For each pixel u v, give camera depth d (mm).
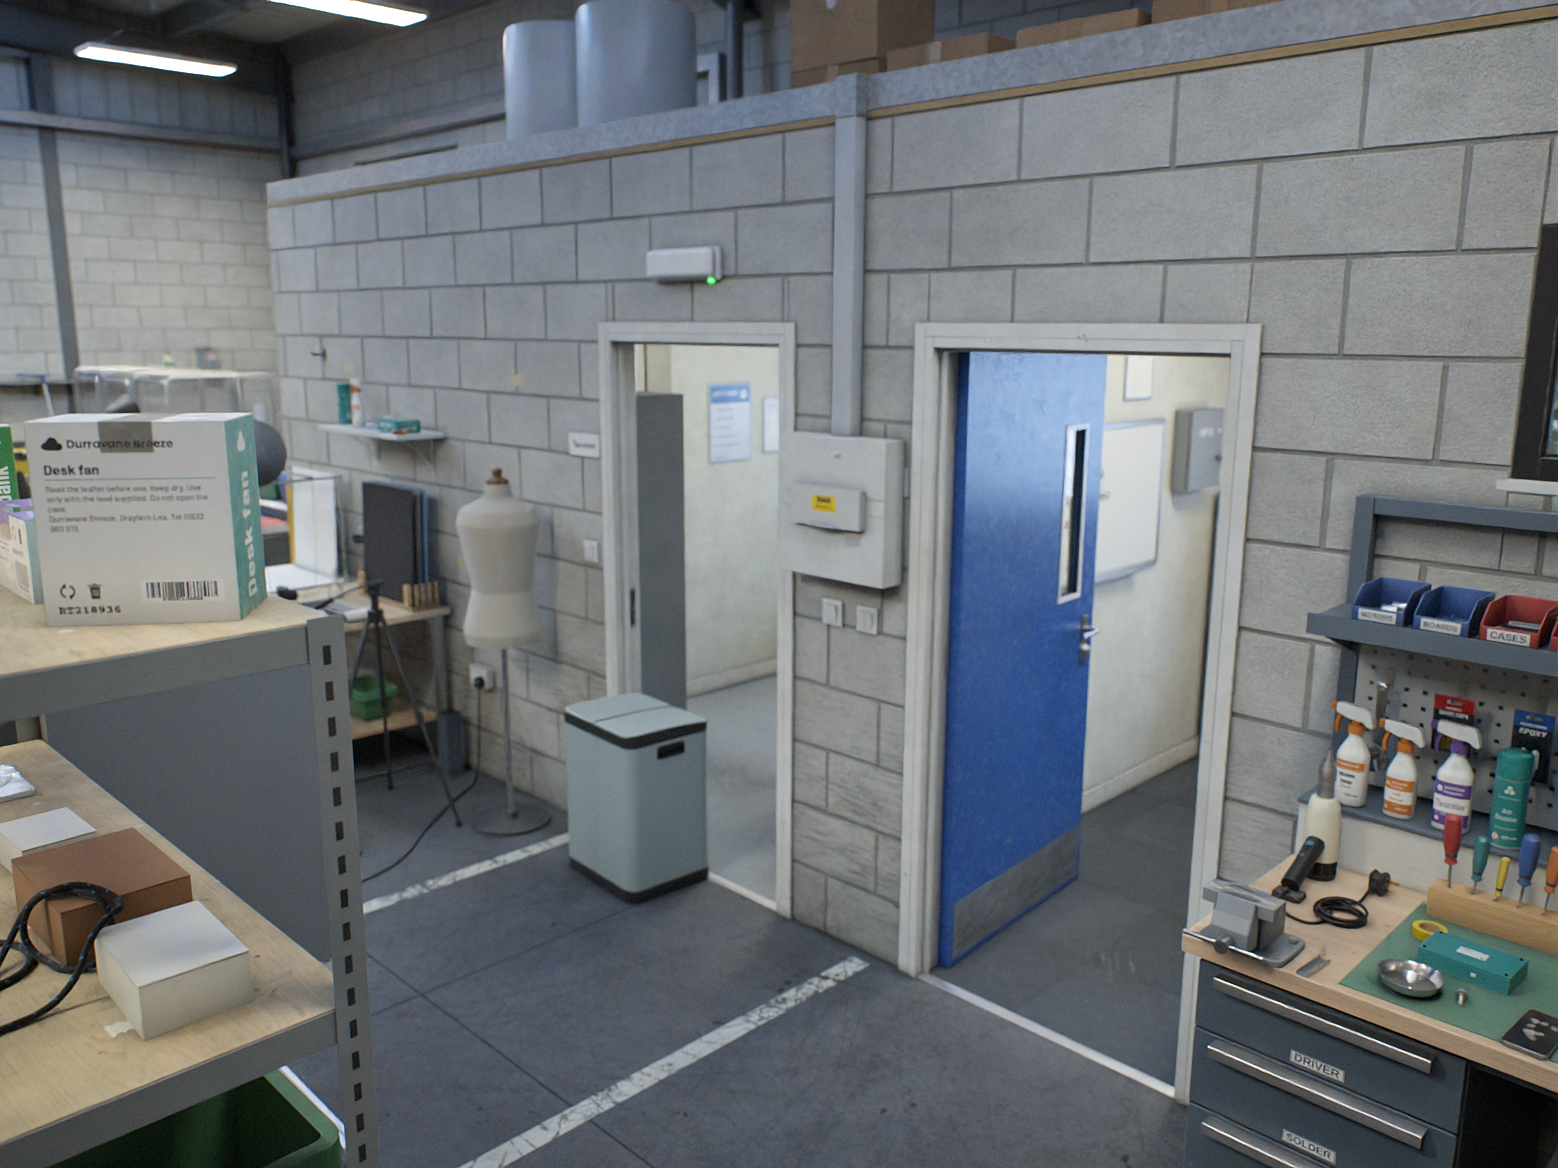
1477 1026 2131
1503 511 2584
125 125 12139
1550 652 2361
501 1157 3135
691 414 6743
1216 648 3111
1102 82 3130
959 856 4013
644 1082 3449
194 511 1202
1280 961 2323
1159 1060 3567
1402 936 2445
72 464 1176
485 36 10597
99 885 1437
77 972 1314
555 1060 3551
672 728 4483
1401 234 2688
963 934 4101
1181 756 5994
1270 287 2903
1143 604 5520
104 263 12273
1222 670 3108
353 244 5999
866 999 3881
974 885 4116
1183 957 4151
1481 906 2458
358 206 5909
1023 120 3305
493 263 5171
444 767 5787
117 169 12234
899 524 3773
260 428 4504
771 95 3932
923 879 3965
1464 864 2574
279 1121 1499
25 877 1464
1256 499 2997
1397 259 2700
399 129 11606
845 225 3719
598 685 5057
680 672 5507
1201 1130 2492
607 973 4028
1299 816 2812
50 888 1399
